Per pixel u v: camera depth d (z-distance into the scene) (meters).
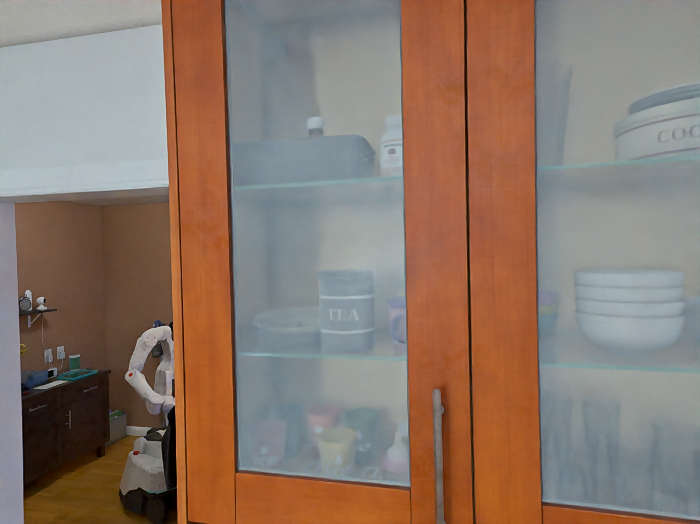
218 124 0.757
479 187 0.658
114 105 1.192
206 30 0.757
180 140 0.775
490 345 0.660
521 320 0.649
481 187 0.658
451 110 0.665
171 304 4.735
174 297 0.787
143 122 1.172
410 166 0.681
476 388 0.667
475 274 0.663
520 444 0.654
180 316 0.785
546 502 0.657
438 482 0.642
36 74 1.248
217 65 0.754
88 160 1.216
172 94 0.777
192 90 0.766
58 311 4.393
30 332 4.122
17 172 1.249
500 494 0.663
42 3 1.060
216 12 0.752
